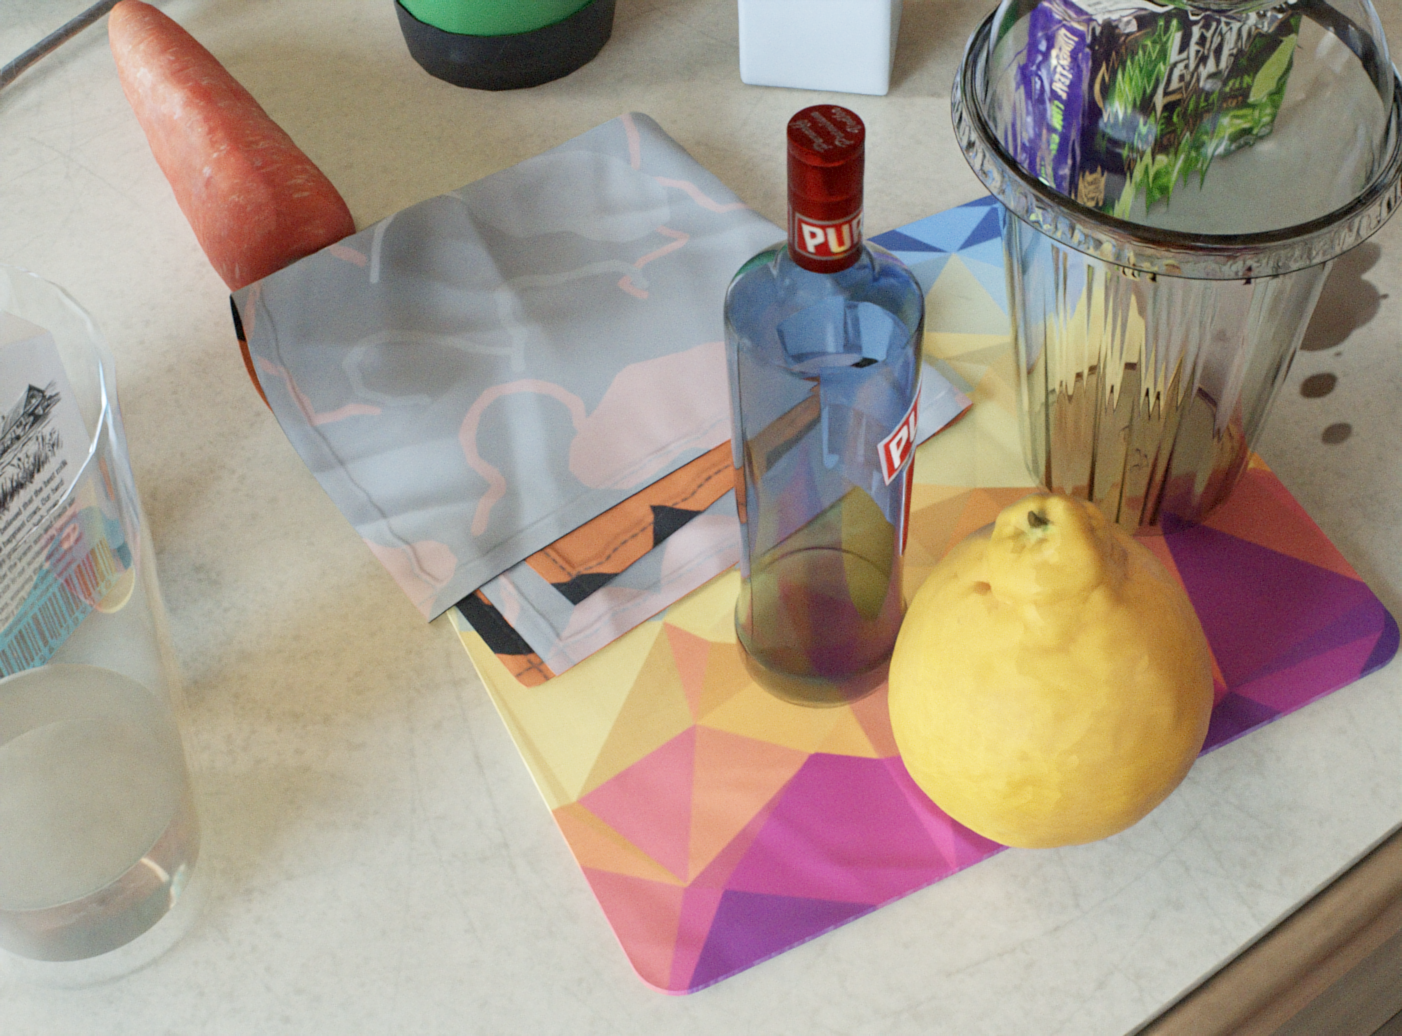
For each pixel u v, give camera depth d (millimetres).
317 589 531
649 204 606
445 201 586
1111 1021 451
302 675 514
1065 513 429
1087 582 426
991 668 432
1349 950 476
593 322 576
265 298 549
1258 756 491
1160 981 456
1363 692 501
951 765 443
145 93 613
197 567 536
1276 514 532
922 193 614
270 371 555
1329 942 464
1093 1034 449
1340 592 516
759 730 497
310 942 469
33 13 688
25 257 612
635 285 585
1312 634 509
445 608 520
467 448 548
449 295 580
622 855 477
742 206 601
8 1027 457
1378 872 470
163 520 546
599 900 470
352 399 559
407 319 572
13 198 628
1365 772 487
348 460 549
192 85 600
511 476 542
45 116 652
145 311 595
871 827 480
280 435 563
